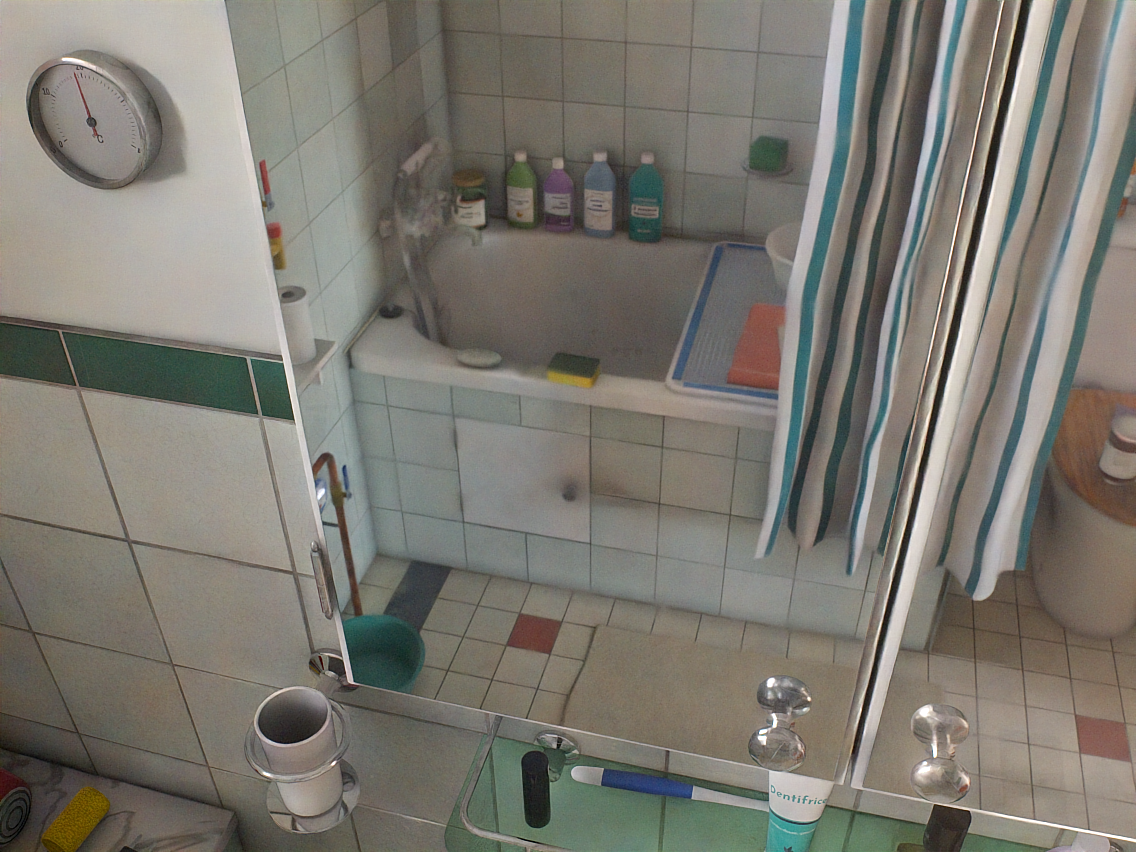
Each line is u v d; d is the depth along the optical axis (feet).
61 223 2.307
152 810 3.521
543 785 2.541
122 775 3.619
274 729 2.786
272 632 2.915
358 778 2.921
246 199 2.147
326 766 2.661
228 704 3.182
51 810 3.517
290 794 2.757
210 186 2.151
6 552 3.033
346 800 2.864
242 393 2.425
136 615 3.040
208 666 3.093
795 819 2.353
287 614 2.851
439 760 3.063
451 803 3.178
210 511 2.691
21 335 2.503
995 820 2.609
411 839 3.360
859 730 2.007
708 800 2.684
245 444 2.518
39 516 2.892
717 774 2.777
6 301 2.487
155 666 3.168
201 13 1.934
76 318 2.460
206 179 2.143
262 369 2.367
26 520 2.924
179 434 2.557
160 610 2.994
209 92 2.026
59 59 1.994
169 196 2.191
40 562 3.016
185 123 2.080
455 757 3.034
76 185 2.236
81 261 2.355
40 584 3.080
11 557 3.040
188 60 1.997
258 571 2.778
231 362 2.378
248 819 3.562
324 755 2.706
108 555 2.910
